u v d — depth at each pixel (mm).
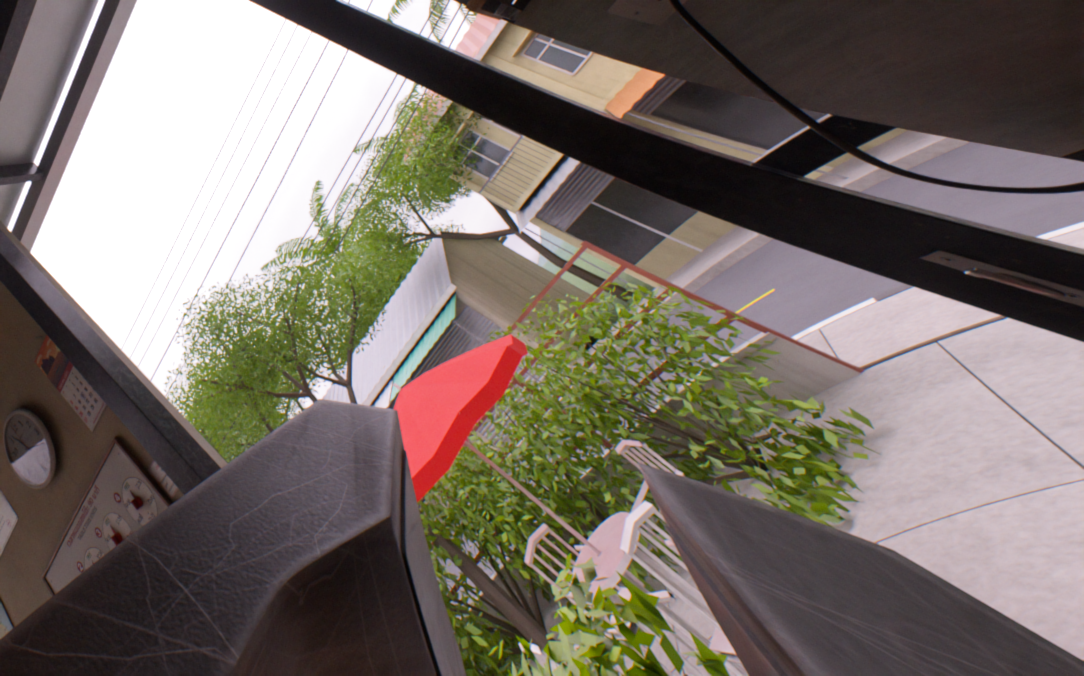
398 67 1566
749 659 64
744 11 1262
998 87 1179
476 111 1462
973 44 1184
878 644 57
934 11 1194
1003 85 1178
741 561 60
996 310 1169
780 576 60
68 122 3247
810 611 57
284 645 52
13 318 2730
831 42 1226
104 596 54
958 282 1176
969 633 59
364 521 60
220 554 57
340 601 56
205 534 59
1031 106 1172
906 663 56
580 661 2807
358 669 56
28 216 3467
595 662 2876
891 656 56
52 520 2600
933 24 1194
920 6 1198
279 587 53
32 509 2678
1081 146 1164
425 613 63
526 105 1403
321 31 1686
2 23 2533
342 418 77
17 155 3304
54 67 3132
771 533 63
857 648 56
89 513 2446
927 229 1179
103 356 2277
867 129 1310
